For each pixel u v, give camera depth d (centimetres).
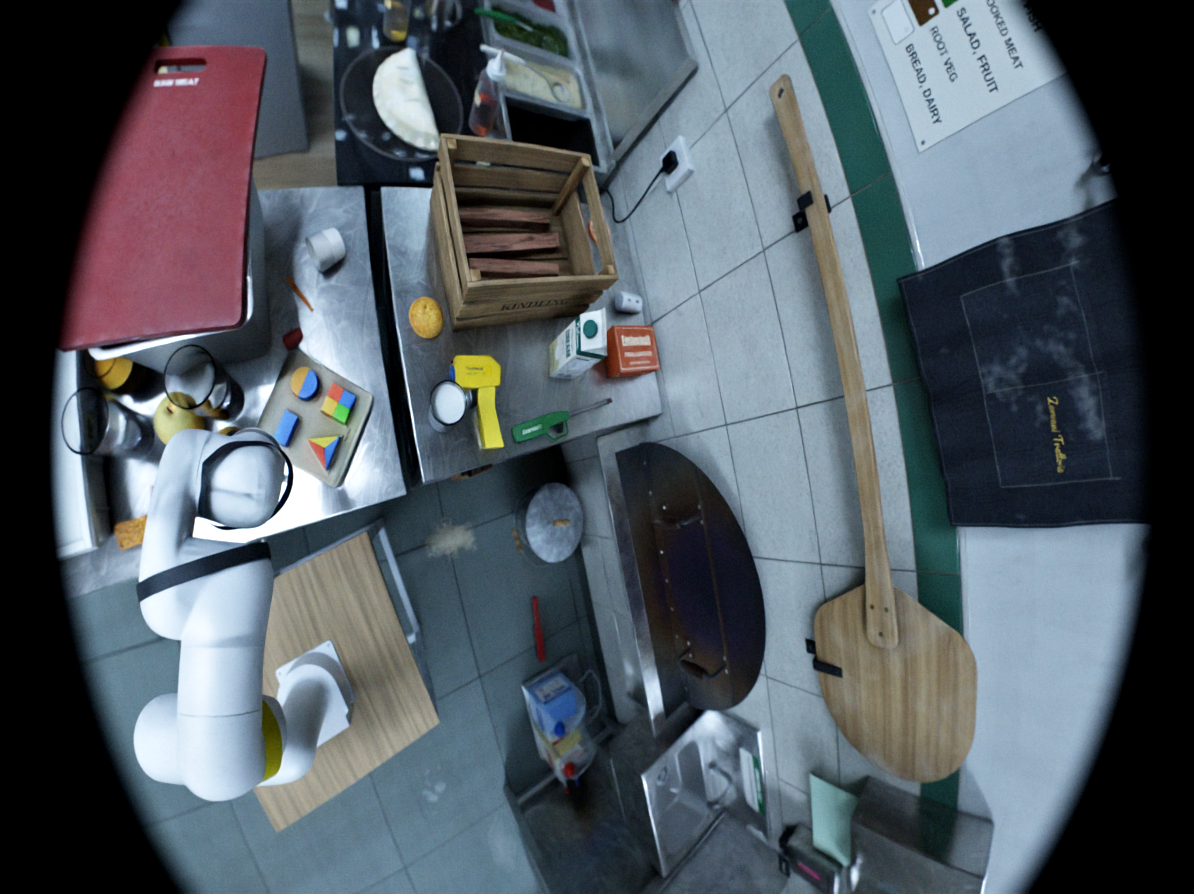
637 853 112.0
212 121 37.8
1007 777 43.6
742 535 84.6
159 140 33.0
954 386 44.3
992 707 46.6
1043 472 35.2
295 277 61.0
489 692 153.2
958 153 41.2
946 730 48.0
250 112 41.2
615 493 107.1
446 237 65.9
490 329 80.0
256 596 27.6
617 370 93.0
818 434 70.6
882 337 56.9
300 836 102.4
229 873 84.3
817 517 73.5
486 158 67.4
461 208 75.1
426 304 69.2
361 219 69.0
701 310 91.0
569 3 103.5
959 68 37.3
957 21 35.2
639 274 108.2
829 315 58.4
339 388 61.9
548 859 117.0
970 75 36.3
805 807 84.4
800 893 88.0
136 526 40.6
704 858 98.9
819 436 70.4
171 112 33.8
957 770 51.3
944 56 38.4
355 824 114.7
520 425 79.7
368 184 69.9
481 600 156.2
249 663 25.6
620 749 105.7
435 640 143.3
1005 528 44.3
